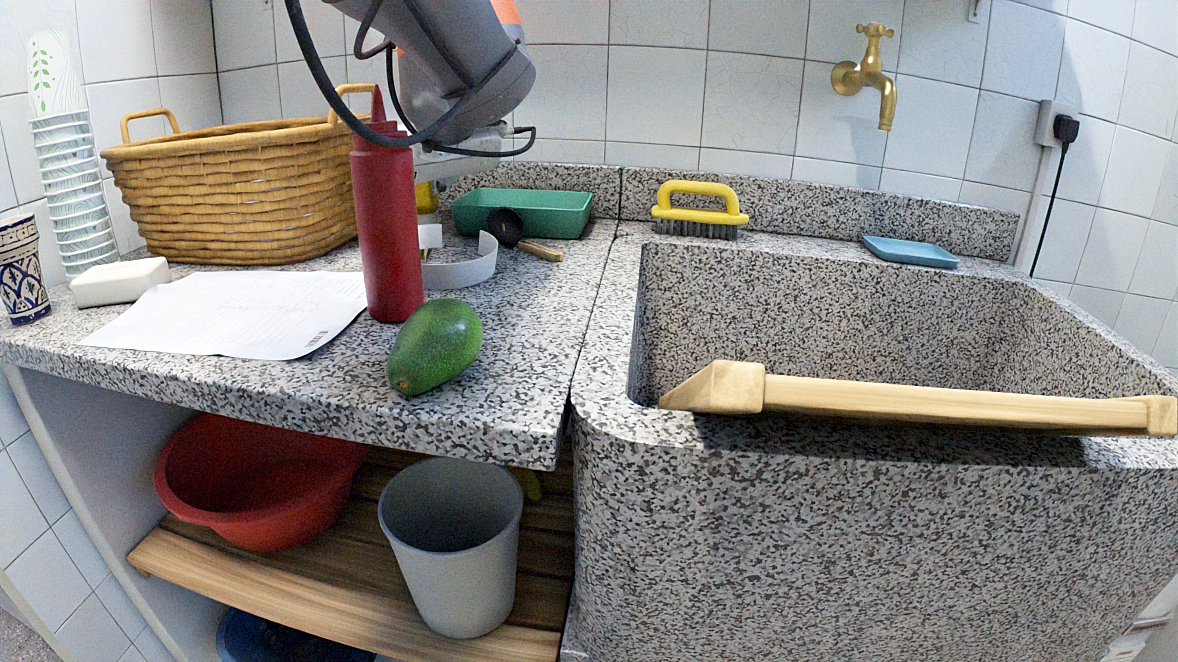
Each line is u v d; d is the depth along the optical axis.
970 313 0.680
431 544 0.692
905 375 0.737
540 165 0.812
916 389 0.254
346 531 0.768
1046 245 0.735
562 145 0.824
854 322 0.720
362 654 0.820
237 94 0.863
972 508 0.311
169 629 0.736
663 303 0.759
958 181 0.729
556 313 0.500
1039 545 0.318
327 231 0.654
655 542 0.368
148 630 0.750
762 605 0.387
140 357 0.402
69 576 0.602
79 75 0.569
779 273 0.713
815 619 0.388
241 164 0.535
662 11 0.709
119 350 0.412
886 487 0.314
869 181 0.760
